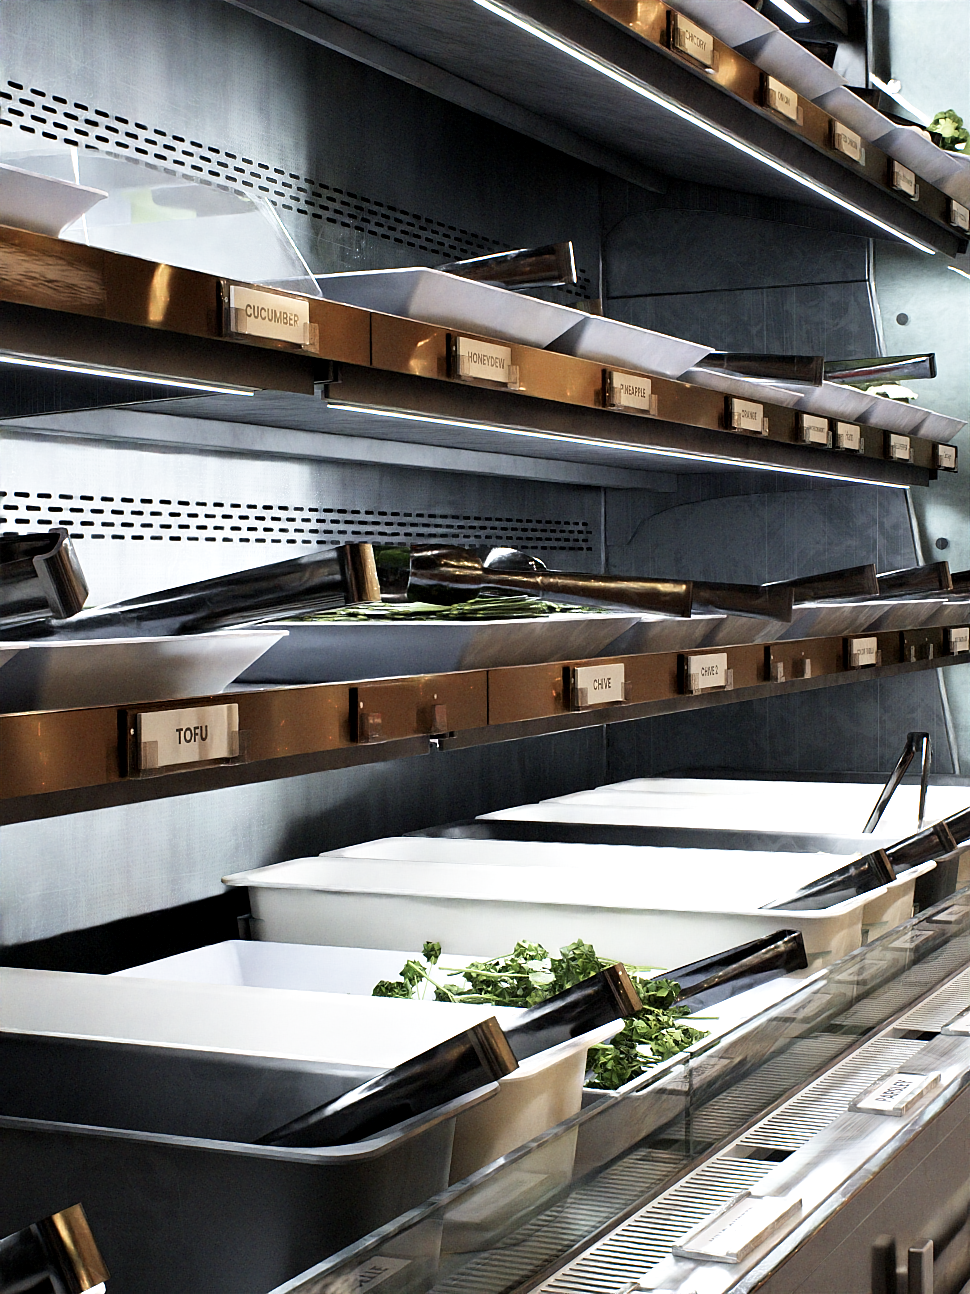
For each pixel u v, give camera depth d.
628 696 1.494
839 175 2.224
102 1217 0.993
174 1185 0.974
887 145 2.240
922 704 2.754
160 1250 0.982
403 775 2.391
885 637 2.115
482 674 1.281
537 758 2.723
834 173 2.208
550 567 2.759
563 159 2.795
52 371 1.401
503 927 1.708
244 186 2.087
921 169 2.353
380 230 2.340
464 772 2.532
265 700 1.056
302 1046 1.290
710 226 2.855
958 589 2.276
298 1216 0.952
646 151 2.599
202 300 1.143
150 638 0.966
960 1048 1.535
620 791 2.528
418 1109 0.994
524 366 1.519
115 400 1.382
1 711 0.942
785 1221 1.123
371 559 0.974
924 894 1.916
